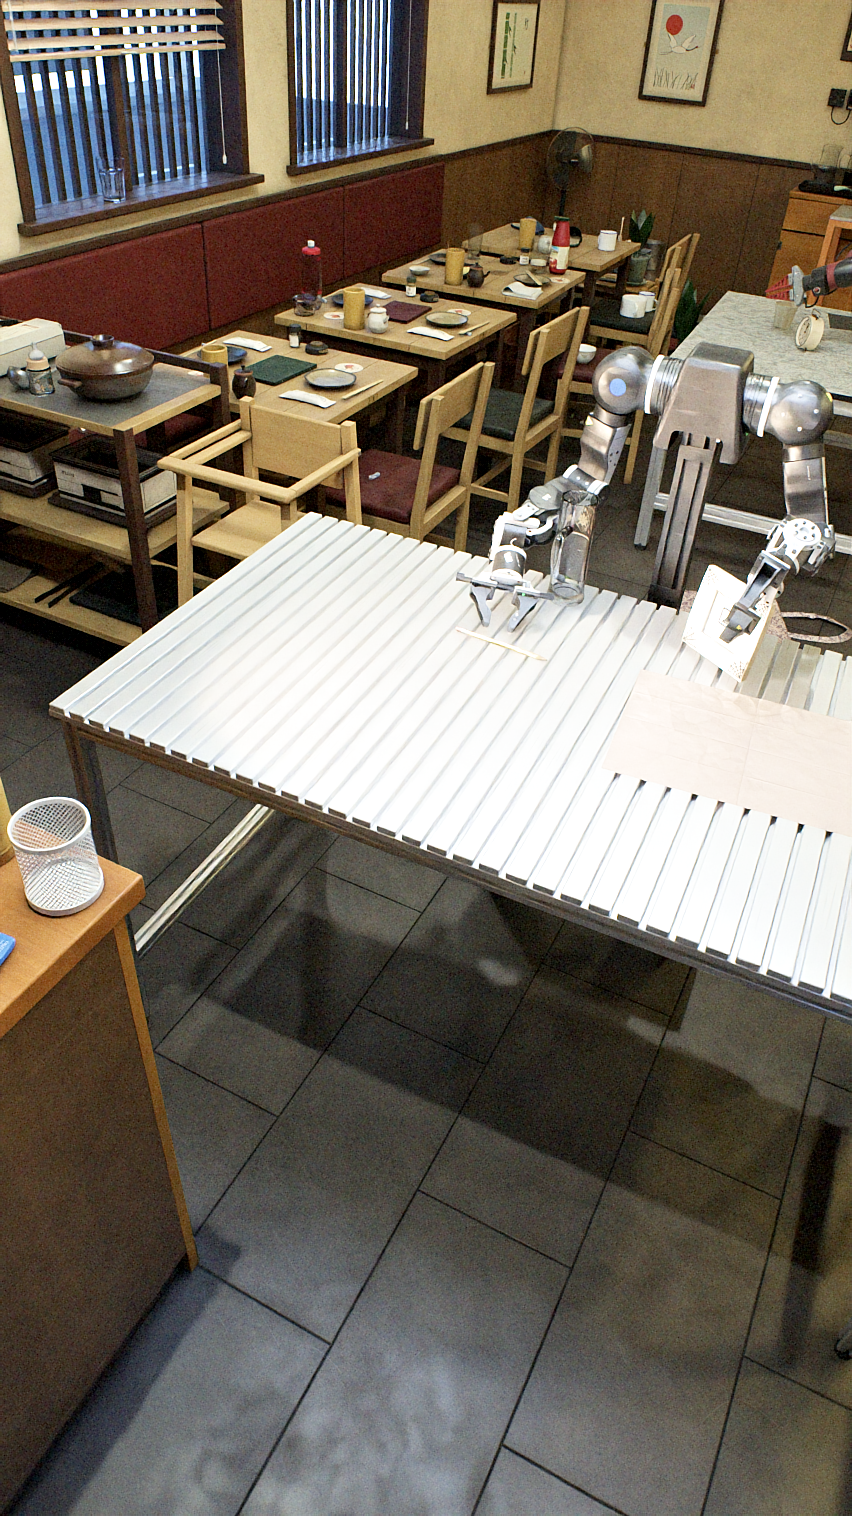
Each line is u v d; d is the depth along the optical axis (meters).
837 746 1.530
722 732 1.542
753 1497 1.442
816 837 1.365
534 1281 1.675
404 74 4.774
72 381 2.454
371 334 3.454
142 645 1.648
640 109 6.027
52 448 2.872
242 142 3.785
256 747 1.463
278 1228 1.723
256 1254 1.686
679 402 1.682
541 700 1.584
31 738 2.735
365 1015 2.082
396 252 5.002
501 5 5.188
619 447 1.834
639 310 4.724
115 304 3.431
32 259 3.083
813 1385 1.565
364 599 1.801
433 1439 1.483
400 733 1.498
